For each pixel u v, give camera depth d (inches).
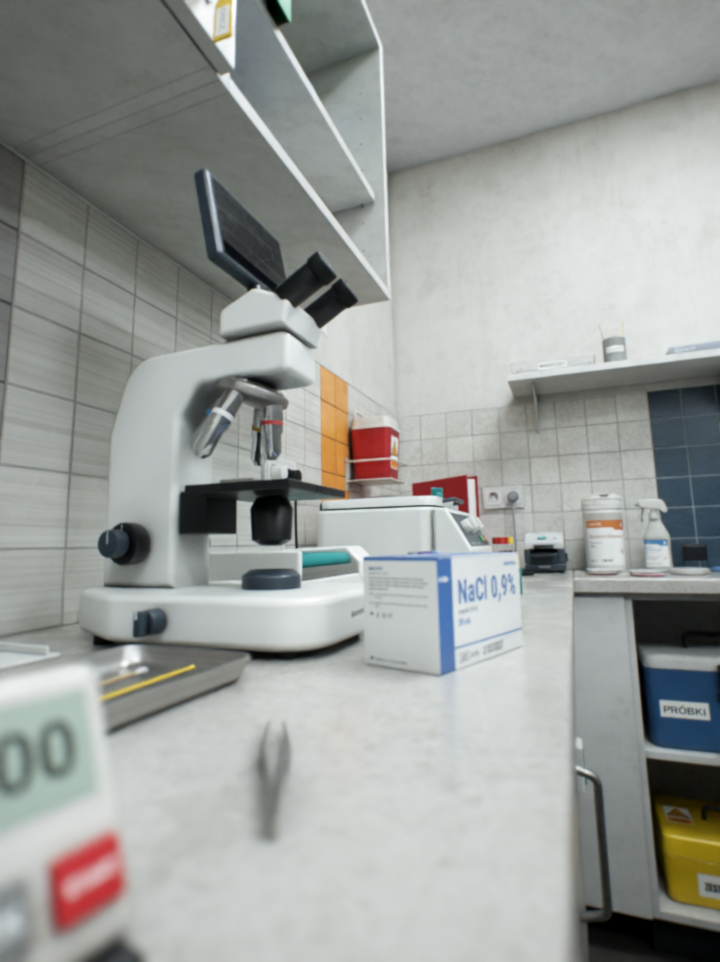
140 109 24.71
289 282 22.84
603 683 54.54
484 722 11.94
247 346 23.75
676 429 70.84
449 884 6.29
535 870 6.52
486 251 84.50
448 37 68.07
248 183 29.94
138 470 25.13
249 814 8.01
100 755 5.66
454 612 17.13
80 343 29.98
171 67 22.57
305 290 22.86
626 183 77.86
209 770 9.62
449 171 88.80
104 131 25.99
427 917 5.74
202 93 23.89
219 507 24.53
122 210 32.13
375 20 65.72
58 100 24.15
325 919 5.74
